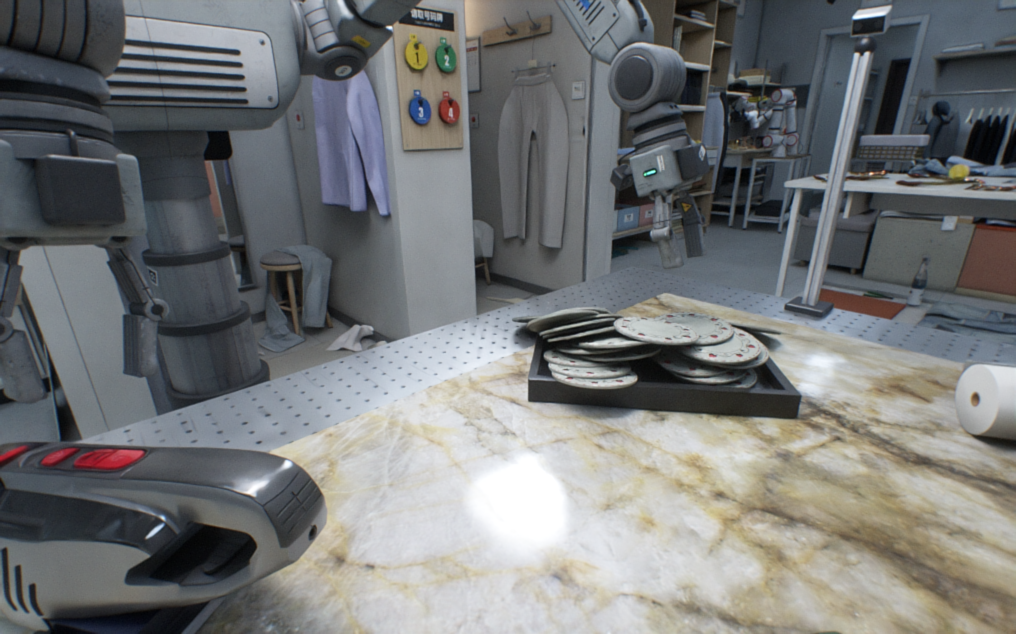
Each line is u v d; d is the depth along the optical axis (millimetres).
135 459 298
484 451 492
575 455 484
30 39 264
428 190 1939
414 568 360
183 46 641
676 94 590
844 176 782
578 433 519
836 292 2491
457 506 420
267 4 701
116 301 1354
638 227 4434
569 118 2799
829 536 382
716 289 987
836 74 6091
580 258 2794
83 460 305
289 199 2885
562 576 352
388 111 1753
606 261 2881
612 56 578
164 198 717
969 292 3156
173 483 273
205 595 277
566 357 619
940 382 610
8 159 257
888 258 3433
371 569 360
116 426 1429
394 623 320
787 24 5967
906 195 2010
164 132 685
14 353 274
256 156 2711
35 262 1224
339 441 513
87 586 277
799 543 376
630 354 582
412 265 1977
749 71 5926
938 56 4866
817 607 326
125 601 278
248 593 343
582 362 595
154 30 618
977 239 3076
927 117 5256
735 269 3867
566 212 2990
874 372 637
